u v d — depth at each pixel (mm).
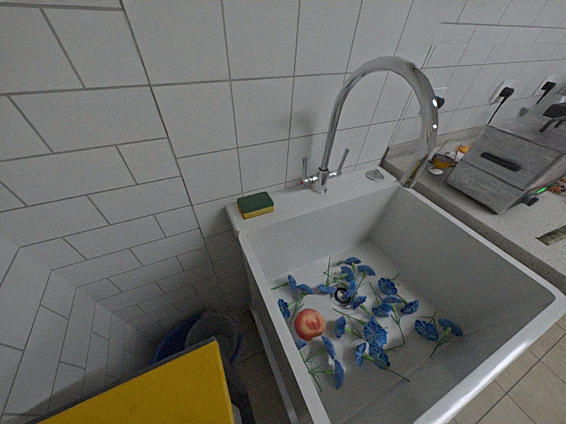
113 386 321
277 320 398
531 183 526
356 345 635
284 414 935
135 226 560
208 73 405
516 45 727
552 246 531
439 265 678
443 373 427
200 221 642
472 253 585
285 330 386
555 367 1102
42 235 474
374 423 390
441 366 479
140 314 829
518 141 525
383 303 731
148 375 318
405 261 794
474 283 599
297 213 611
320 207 634
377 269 828
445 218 627
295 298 732
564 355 1144
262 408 947
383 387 565
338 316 694
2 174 376
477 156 607
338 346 631
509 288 529
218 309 1091
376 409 460
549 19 716
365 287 771
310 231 687
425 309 721
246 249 513
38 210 438
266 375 1033
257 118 505
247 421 880
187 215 609
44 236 477
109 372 644
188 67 386
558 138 518
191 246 700
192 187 553
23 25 284
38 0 276
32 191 412
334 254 870
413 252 753
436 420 307
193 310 987
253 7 370
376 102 629
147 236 598
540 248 525
